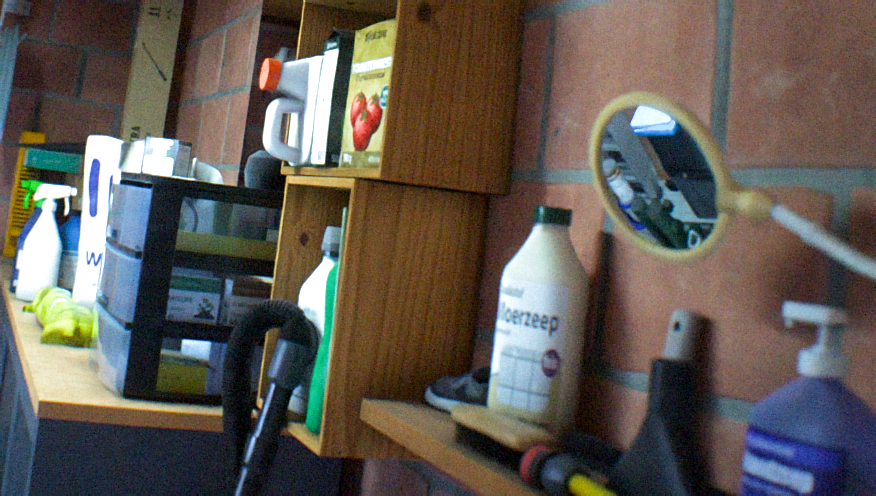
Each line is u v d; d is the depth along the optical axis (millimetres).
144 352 1431
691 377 730
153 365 1432
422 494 1268
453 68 1222
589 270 1034
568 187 1102
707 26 931
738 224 840
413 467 1311
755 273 808
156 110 3181
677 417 722
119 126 3801
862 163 725
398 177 1178
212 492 1376
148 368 1429
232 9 2817
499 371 1001
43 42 3758
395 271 1207
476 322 1233
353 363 1173
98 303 1682
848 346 698
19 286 2296
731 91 884
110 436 1344
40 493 1302
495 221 1239
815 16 802
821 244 658
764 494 642
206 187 1499
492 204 1254
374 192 1213
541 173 1165
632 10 1051
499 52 1245
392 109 1188
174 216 1476
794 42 820
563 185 1113
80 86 3777
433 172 1193
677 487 694
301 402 1304
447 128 1207
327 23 1588
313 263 1445
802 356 661
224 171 2565
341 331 1174
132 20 3879
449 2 1233
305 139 1447
